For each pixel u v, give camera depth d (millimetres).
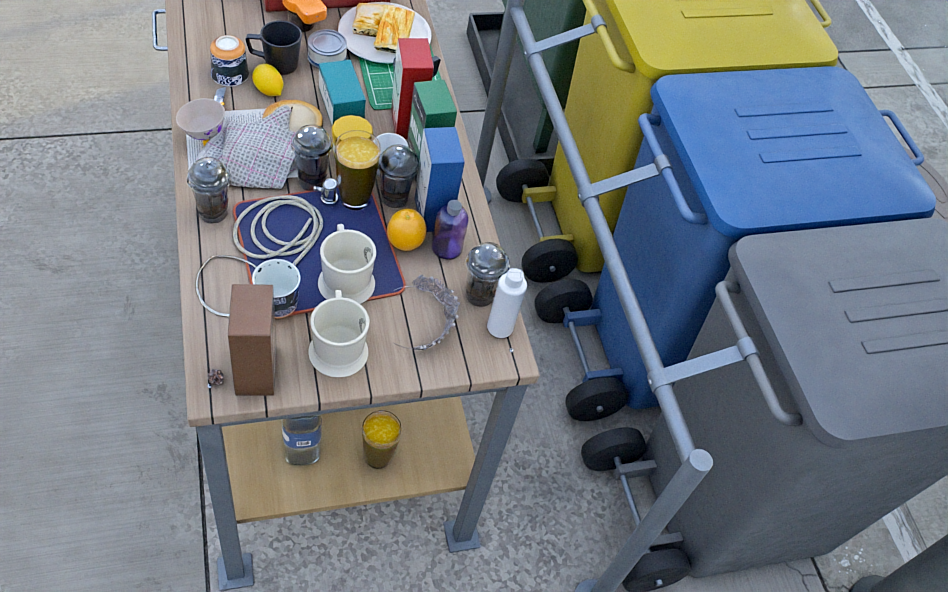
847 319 1775
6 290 2656
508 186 3011
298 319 1722
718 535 2145
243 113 2018
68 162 2964
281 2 2212
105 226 2832
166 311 2679
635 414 2665
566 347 2774
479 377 1695
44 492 2323
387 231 1816
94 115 3098
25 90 3127
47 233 2791
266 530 2334
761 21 2311
